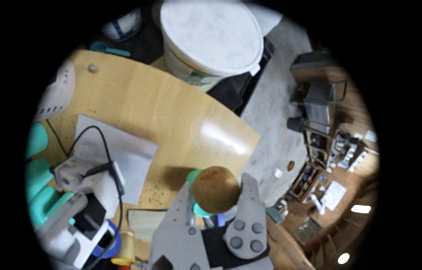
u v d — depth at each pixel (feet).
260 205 0.184
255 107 3.719
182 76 0.546
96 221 0.225
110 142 0.466
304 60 2.199
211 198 0.256
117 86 0.362
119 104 0.422
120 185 0.406
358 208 2.765
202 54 0.297
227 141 0.819
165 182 0.812
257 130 4.397
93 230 0.218
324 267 2.148
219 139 0.785
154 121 0.559
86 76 0.235
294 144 6.346
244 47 0.303
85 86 0.264
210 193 0.252
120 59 0.279
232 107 0.931
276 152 5.841
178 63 0.396
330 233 5.537
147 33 0.334
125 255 0.691
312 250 6.561
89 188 0.233
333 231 5.311
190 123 0.647
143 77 0.395
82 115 0.314
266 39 0.524
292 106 4.350
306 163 9.847
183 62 0.367
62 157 0.363
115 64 0.283
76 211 0.166
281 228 10.551
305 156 8.593
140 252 1.303
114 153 0.507
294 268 2.444
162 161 0.715
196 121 0.653
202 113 0.636
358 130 1.968
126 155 0.546
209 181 0.260
